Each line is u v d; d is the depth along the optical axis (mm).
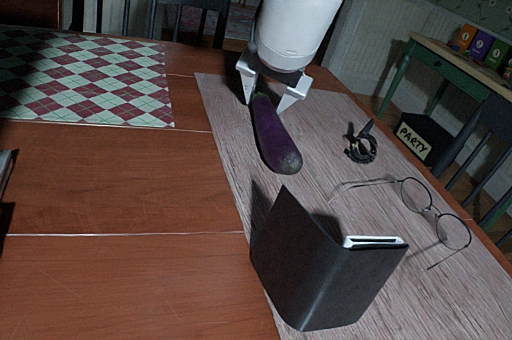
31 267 267
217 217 380
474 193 783
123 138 444
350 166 547
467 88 1916
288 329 293
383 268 273
